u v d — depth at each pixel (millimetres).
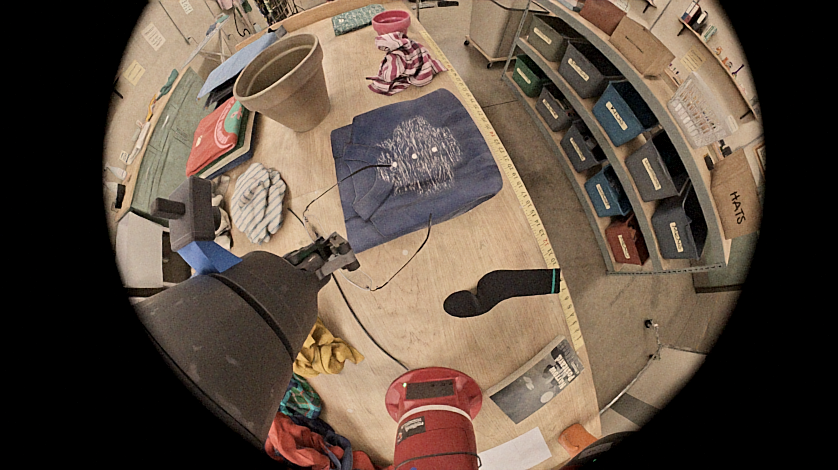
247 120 433
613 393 528
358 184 411
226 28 1794
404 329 300
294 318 71
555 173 1422
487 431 177
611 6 633
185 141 920
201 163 321
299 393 193
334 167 438
